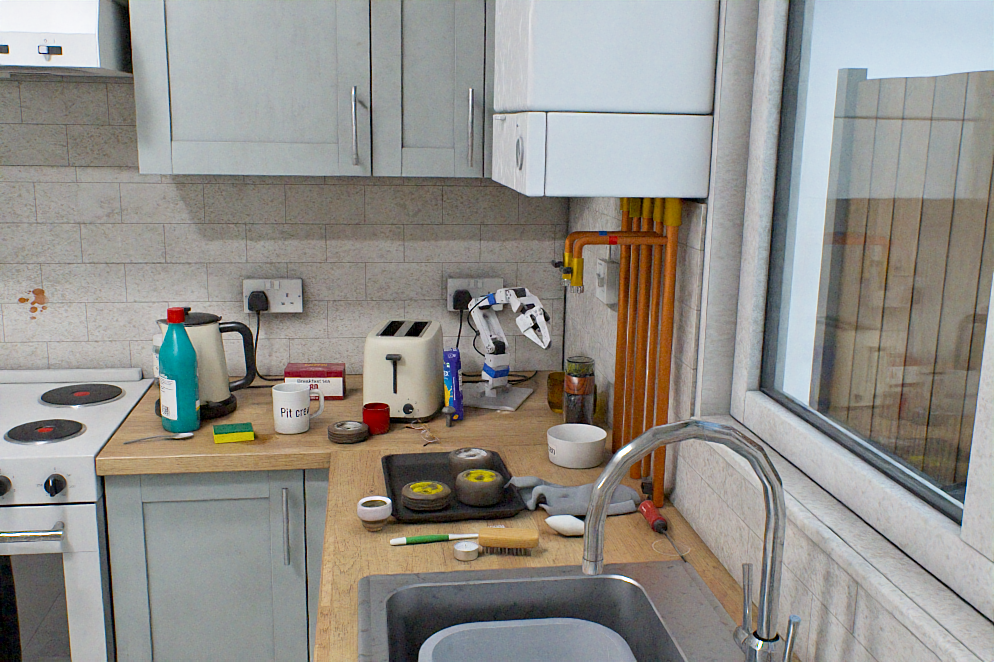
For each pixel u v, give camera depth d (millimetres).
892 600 996
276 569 2056
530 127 1491
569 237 1663
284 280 2461
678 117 1521
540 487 1698
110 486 1968
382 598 1366
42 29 1875
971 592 978
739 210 1546
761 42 1470
